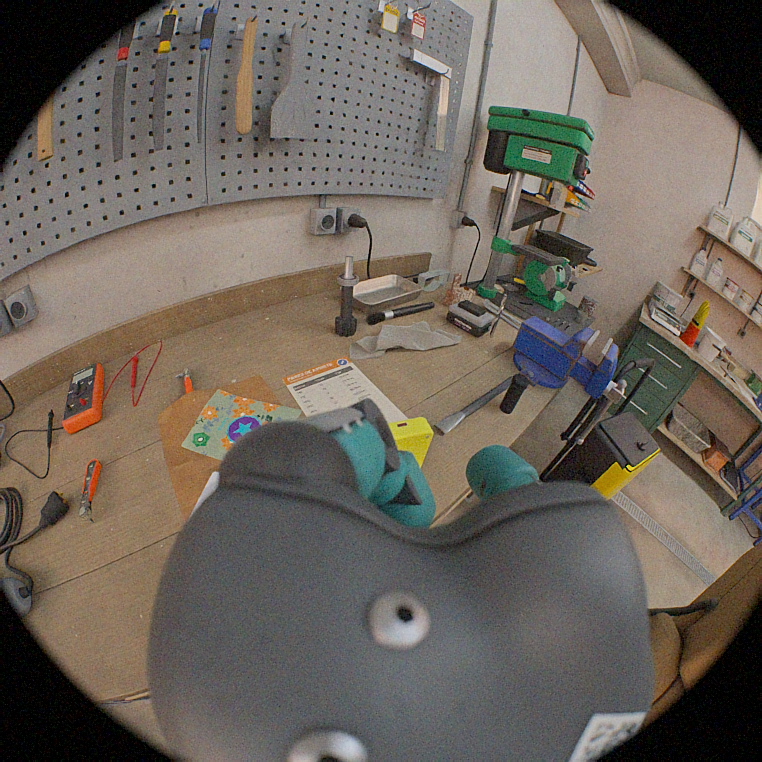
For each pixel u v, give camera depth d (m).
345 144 0.596
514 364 0.678
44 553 0.176
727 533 0.992
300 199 0.666
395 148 0.686
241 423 0.444
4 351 0.282
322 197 0.683
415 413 0.515
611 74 0.922
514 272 1.758
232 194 0.511
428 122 0.682
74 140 0.201
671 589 0.828
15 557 0.137
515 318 0.893
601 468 0.872
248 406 0.474
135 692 0.111
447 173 0.861
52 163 0.192
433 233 1.069
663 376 1.496
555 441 1.685
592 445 0.918
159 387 0.476
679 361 1.367
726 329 1.290
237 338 0.629
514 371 0.655
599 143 1.563
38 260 0.287
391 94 0.557
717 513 1.152
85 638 0.128
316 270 0.794
